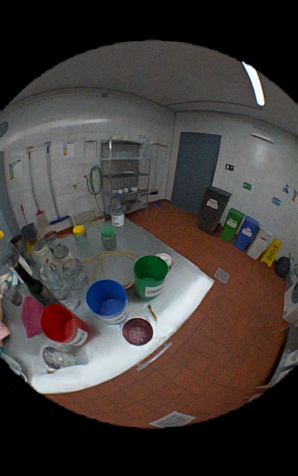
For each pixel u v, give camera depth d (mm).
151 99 1465
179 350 752
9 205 878
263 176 1470
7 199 804
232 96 642
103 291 315
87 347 205
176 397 284
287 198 1199
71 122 1017
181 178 2944
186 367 588
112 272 452
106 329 270
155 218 2718
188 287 425
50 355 108
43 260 375
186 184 2912
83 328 214
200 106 1432
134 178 2547
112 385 377
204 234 2379
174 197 3362
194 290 414
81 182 1782
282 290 1136
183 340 840
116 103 1225
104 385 355
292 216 1200
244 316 968
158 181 3109
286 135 578
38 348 122
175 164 2894
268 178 1400
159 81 761
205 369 534
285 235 1424
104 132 1516
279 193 1318
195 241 2157
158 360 667
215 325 946
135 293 390
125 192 2207
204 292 406
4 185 667
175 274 474
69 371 111
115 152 1904
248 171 1677
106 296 336
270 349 417
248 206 1965
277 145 899
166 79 686
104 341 236
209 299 1229
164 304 364
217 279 1477
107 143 1660
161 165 2870
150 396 310
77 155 1462
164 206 3345
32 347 110
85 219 2166
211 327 932
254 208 1872
